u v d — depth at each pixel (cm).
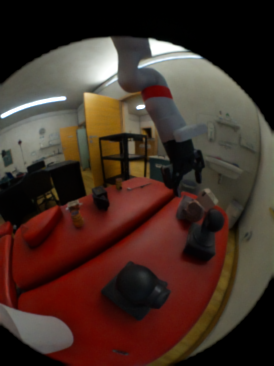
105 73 100.1
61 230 32.4
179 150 17.2
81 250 27.3
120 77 9.0
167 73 52.5
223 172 70.0
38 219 29.6
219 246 20.5
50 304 11.6
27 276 16.6
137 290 8.0
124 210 40.8
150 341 5.4
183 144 16.0
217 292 35.1
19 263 18.6
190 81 41.9
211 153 94.1
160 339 5.4
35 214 149.2
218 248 20.1
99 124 160.4
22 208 137.9
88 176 302.2
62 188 135.5
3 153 63.0
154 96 11.2
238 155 58.5
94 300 14.5
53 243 27.5
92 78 114.9
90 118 141.3
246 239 42.8
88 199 49.9
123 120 194.5
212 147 88.4
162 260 21.8
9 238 27.8
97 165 199.7
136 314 9.7
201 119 77.9
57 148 361.6
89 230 32.6
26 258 20.9
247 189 61.6
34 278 17.5
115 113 170.9
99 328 8.9
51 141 327.5
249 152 39.8
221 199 105.9
